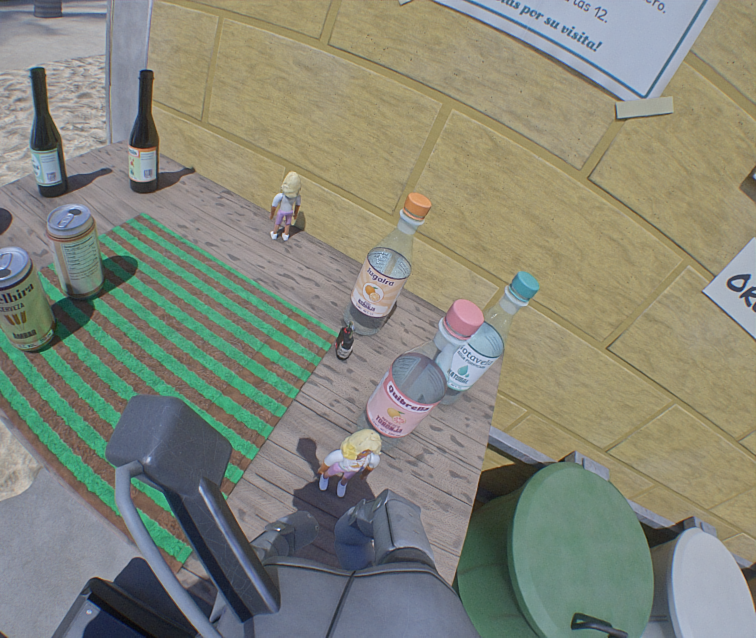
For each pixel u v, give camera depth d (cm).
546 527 59.0
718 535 75.6
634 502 80.3
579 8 34.5
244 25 51.1
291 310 55.3
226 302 51.6
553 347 65.0
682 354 54.5
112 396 35.9
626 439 69.8
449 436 50.2
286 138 61.4
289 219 63.9
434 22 42.5
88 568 70.1
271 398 44.2
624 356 59.7
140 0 52.8
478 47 42.6
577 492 66.8
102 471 30.3
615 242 50.2
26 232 45.1
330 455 33.3
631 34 33.7
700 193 40.5
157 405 7.0
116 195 58.7
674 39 31.7
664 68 34.2
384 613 7.3
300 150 61.8
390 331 60.5
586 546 57.8
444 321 33.0
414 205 43.6
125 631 50.3
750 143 33.8
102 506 28.1
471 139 50.6
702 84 33.2
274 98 57.6
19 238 43.8
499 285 62.6
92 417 33.3
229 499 34.4
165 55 58.8
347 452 31.2
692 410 59.4
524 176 50.6
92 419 33.2
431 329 64.5
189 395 40.1
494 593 57.1
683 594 55.2
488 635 58.4
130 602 58.3
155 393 38.5
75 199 54.0
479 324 31.4
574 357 64.3
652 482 74.1
